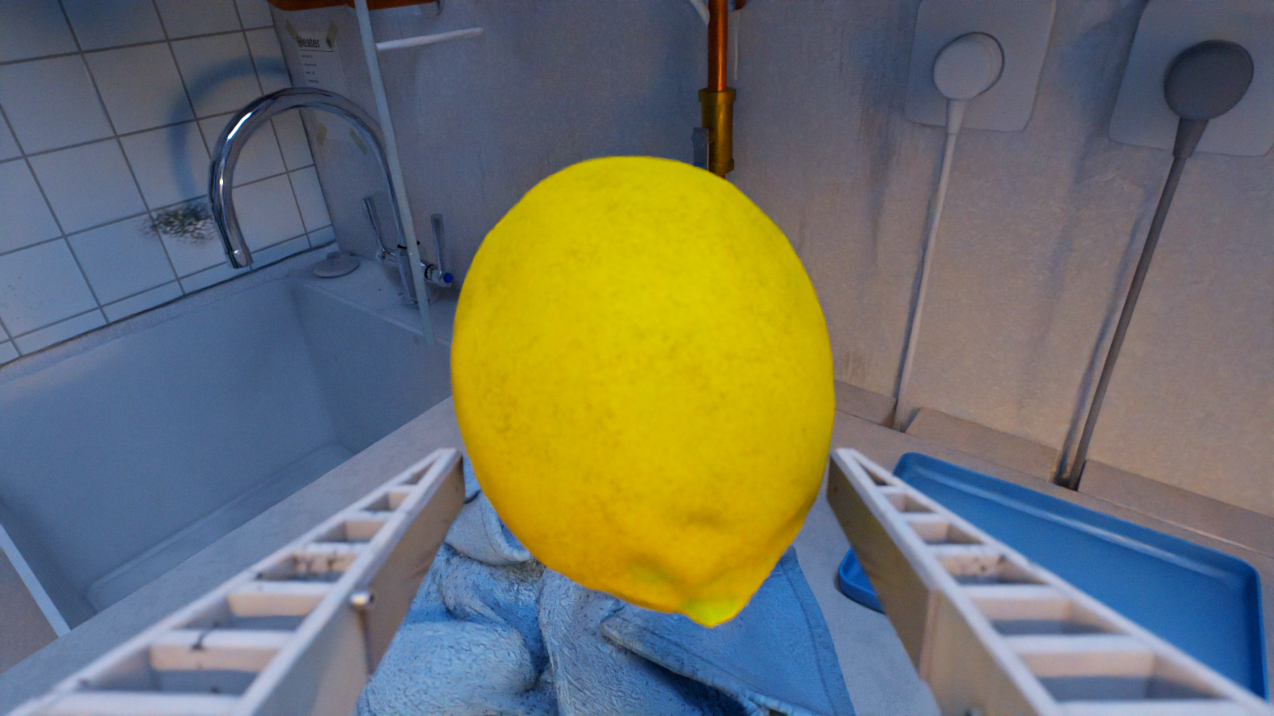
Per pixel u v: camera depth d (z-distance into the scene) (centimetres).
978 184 49.6
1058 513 47.5
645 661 37.5
